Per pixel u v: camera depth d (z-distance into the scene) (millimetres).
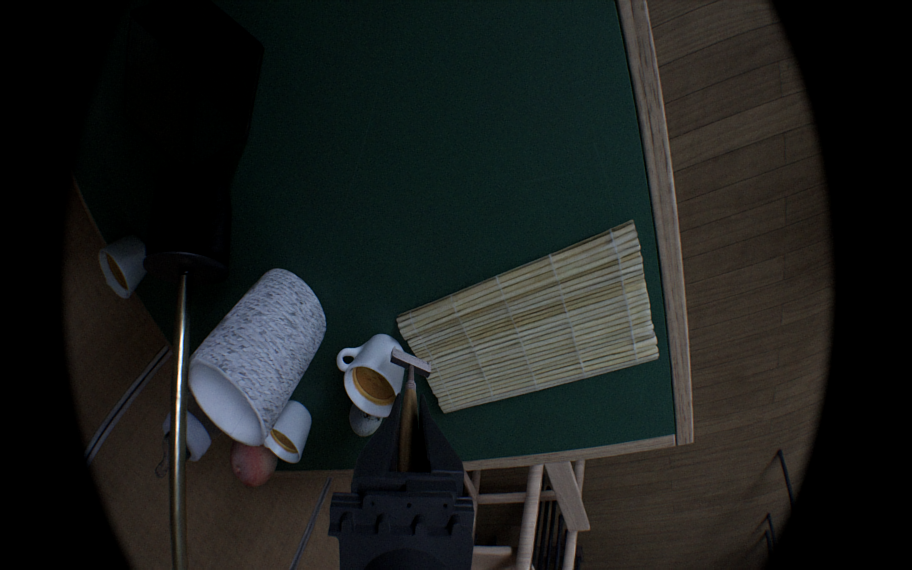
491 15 229
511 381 367
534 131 257
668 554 1675
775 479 1266
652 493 1474
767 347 1019
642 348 306
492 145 270
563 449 409
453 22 237
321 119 295
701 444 1275
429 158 287
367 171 307
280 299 358
